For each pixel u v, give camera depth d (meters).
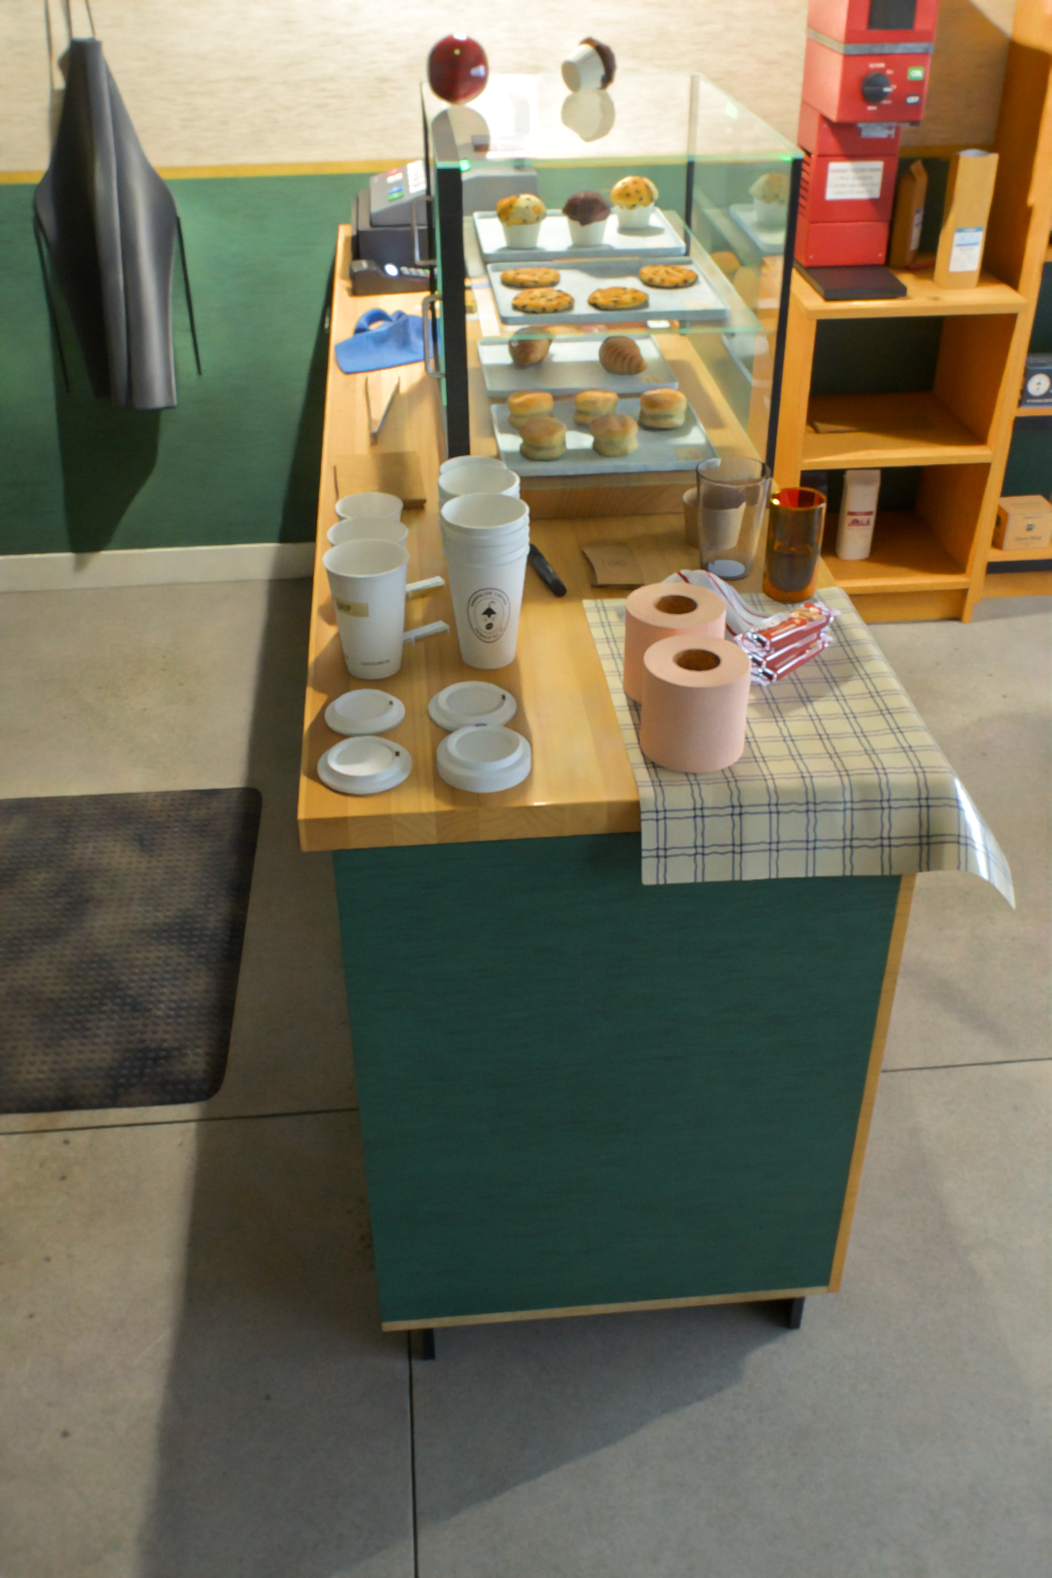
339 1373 1.895
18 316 3.427
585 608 1.731
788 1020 1.585
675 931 1.497
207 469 3.681
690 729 1.404
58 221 3.306
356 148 3.284
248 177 3.298
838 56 2.958
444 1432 1.824
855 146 3.158
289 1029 2.433
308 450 3.676
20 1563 1.690
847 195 3.215
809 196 3.224
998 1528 1.713
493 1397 1.864
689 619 1.491
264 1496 1.756
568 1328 1.948
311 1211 2.116
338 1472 1.781
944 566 3.611
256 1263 2.040
